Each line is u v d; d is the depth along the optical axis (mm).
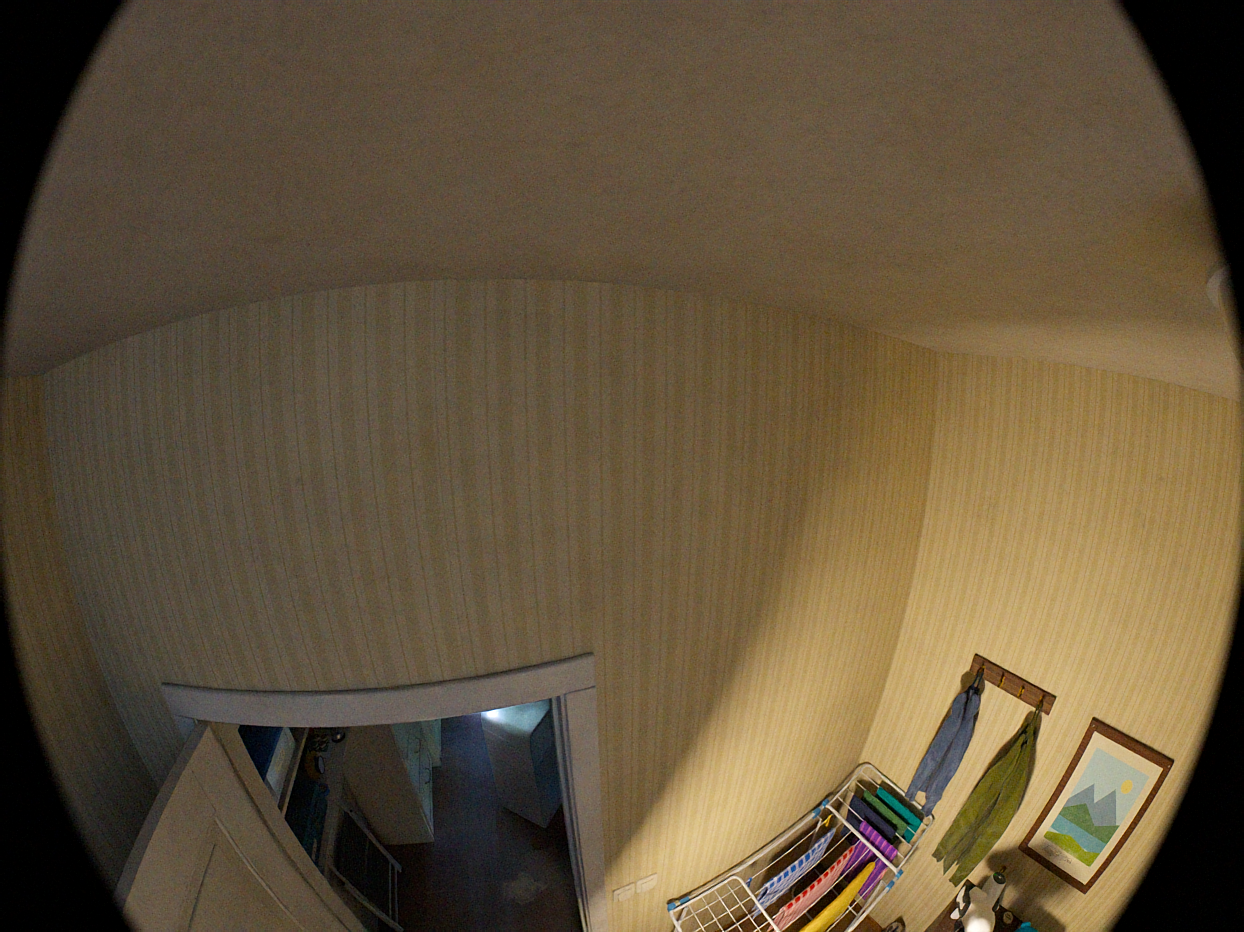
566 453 665
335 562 526
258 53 69
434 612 608
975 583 1068
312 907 479
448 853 1823
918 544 1328
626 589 755
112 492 286
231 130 100
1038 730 695
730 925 1422
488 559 636
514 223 352
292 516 485
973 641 1050
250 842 384
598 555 719
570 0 102
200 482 397
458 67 131
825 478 958
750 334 785
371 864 1325
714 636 876
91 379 232
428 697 607
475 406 592
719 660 899
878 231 303
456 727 2936
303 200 206
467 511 610
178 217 134
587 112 183
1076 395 662
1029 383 839
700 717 912
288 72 90
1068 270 201
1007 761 711
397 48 107
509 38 120
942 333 788
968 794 920
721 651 896
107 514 278
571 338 637
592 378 663
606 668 767
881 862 1054
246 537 448
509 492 635
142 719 307
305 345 462
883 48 98
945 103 112
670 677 842
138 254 133
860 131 165
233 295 346
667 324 704
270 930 292
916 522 1282
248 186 155
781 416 855
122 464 298
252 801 483
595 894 889
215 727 443
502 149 215
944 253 303
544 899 1639
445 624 619
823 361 893
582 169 253
